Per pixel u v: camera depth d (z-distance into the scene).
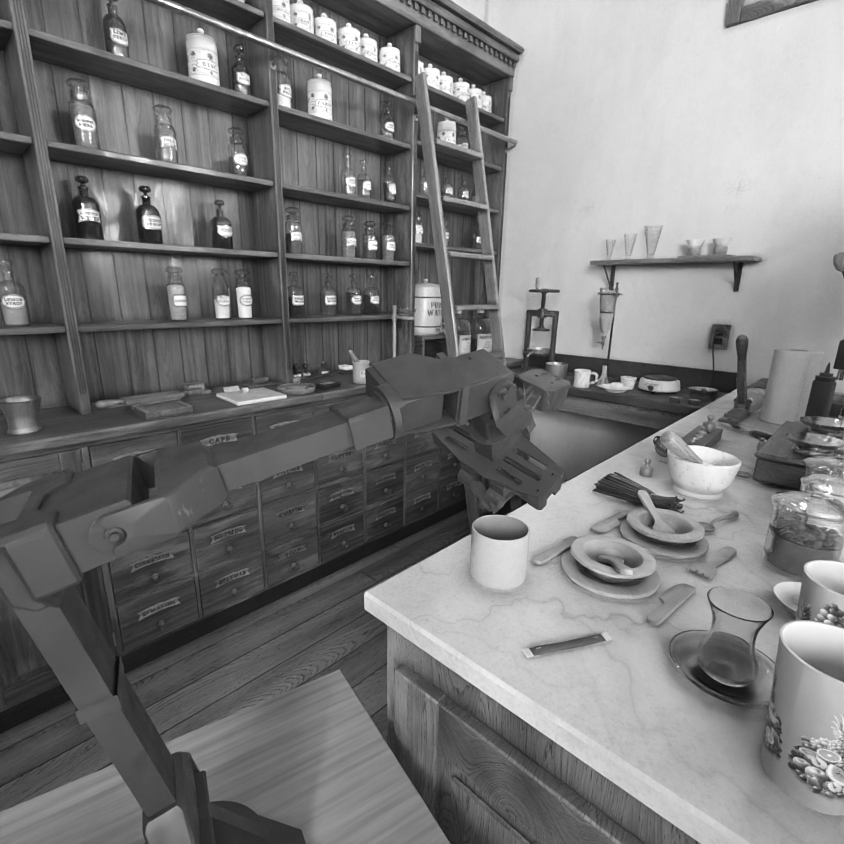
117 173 1.720
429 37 2.381
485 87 2.922
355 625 1.976
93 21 1.592
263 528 1.970
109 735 0.336
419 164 2.708
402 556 2.492
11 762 1.390
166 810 0.367
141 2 1.672
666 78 2.317
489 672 0.526
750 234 2.201
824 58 1.934
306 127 2.108
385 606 0.635
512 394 0.426
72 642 0.311
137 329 1.702
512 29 2.796
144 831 0.360
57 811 0.548
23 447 1.329
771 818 0.383
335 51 2.046
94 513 0.277
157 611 1.720
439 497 2.775
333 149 2.307
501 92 2.856
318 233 2.339
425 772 0.626
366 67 2.189
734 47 2.121
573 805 0.469
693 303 2.409
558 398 0.518
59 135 1.588
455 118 2.456
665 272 2.471
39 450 1.360
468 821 0.587
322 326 2.461
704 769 0.422
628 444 2.763
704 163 2.273
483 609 0.629
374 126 2.447
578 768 0.475
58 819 0.539
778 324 2.189
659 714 0.476
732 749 0.440
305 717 0.672
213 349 2.087
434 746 0.603
